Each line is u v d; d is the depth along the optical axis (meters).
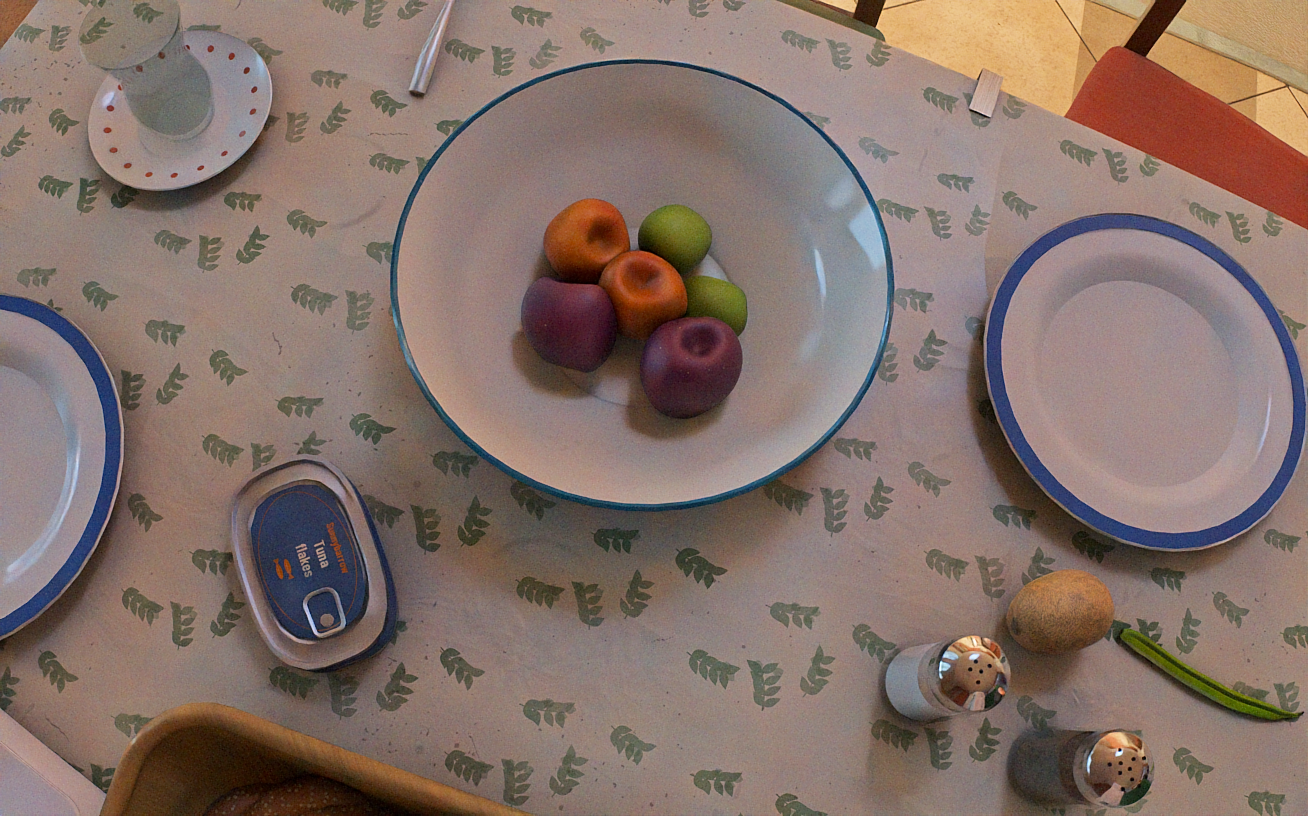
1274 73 1.568
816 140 0.507
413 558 0.494
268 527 0.469
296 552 0.467
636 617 0.491
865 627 0.496
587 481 0.460
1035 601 0.463
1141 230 0.557
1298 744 0.487
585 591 0.494
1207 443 0.531
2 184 0.546
